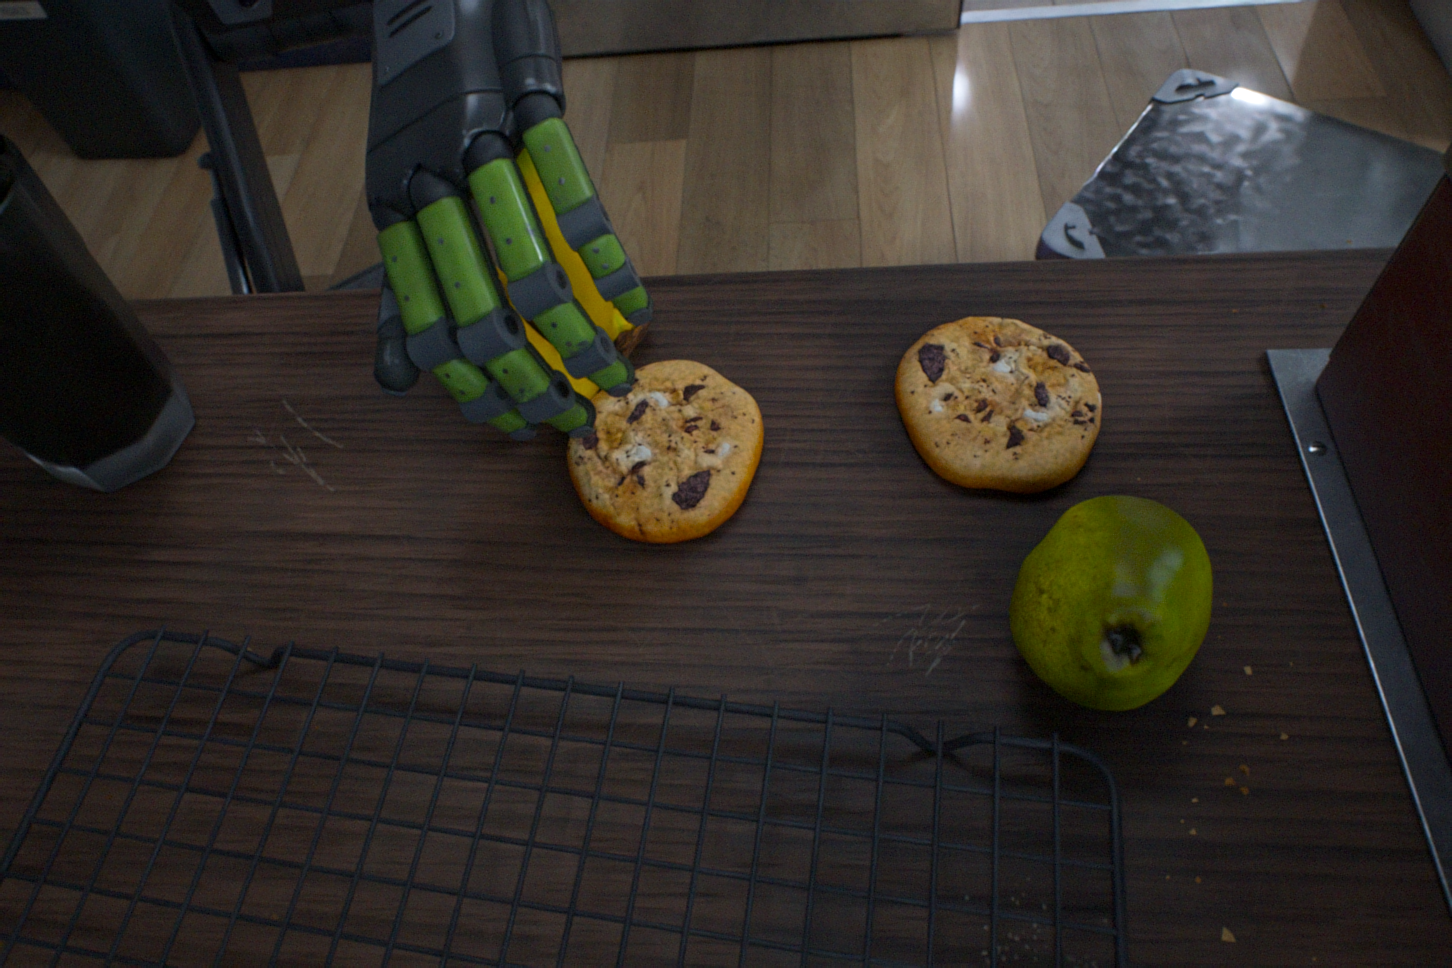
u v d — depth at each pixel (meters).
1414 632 0.345
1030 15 2.044
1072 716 0.352
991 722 0.354
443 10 0.326
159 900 0.330
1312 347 0.427
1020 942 0.315
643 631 0.387
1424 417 0.338
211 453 0.458
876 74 1.994
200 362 0.491
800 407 0.438
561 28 2.057
